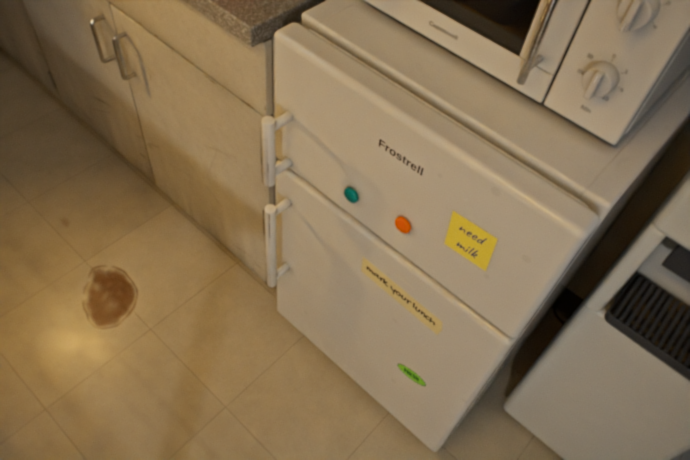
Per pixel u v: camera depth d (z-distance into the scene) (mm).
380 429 1459
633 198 1334
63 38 1583
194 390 1479
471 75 867
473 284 908
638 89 711
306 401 1486
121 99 1540
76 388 1457
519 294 845
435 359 1126
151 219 1791
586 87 732
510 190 746
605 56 716
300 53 884
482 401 1526
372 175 931
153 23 1182
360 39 898
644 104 751
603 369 1145
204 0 953
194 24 1075
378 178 924
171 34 1156
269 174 1045
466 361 1051
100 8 1315
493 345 964
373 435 1448
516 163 770
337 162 978
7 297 1592
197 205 1593
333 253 1171
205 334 1575
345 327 1333
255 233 1426
